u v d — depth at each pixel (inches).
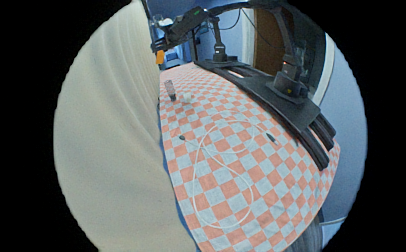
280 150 9.00
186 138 10.93
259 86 14.16
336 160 5.94
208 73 24.15
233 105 13.90
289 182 6.85
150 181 4.79
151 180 4.96
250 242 4.30
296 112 9.93
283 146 9.23
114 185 2.15
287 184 6.79
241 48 36.73
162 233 3.13
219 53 24.64
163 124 12.71
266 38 27.06
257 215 5.77
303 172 7.02
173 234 3.79
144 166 4.90
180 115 13.45
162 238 2.75
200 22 5.12
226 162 8.93
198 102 15.00
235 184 7.65
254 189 7.17
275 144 9.51
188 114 13.40
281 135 10.13
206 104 14.48
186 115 13.31
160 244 2.24
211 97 15.62
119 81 4.25
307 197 5.30
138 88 8.02
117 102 3.79
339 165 9.95
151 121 9.34
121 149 3.29
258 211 5.96
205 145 10.21
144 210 3.16
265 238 4.22
